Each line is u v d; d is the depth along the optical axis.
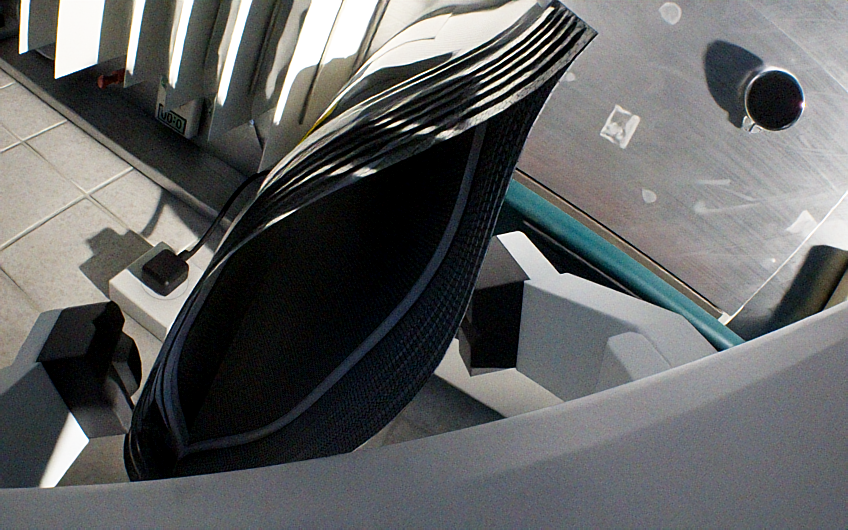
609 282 0.320
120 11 0.476
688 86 0.360
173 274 0.456
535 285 0.073
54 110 0.614
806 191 0.356
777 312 0.479
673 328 0.061
